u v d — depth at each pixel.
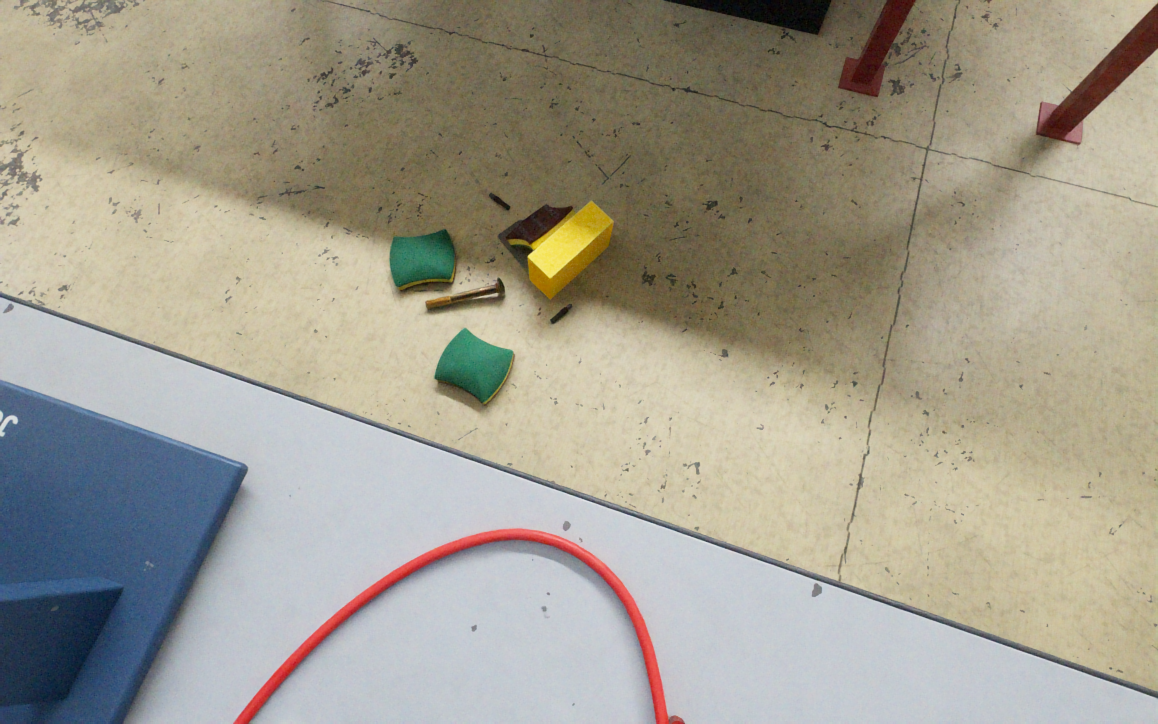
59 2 1.519
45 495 0.187
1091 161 1.269
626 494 1.081
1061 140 1.287
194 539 0.181
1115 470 1.065
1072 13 1.398
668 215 1.262
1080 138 1.281
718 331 1.175
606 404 1.135
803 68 1.373
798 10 1.362
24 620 0.149
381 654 0.179
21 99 1.422
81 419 0.195
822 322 1.173
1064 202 1.240
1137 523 1.036
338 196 1.305
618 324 1.187
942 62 1.365
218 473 0.188
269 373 1.179
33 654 0.154
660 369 1.154
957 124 1.310
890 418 1.108
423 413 1.142
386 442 0.199
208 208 1.306
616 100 1.362
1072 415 1.099
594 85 1.378
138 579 0.178
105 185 1.335
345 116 1.373
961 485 1.066
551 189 1.292
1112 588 1.004
